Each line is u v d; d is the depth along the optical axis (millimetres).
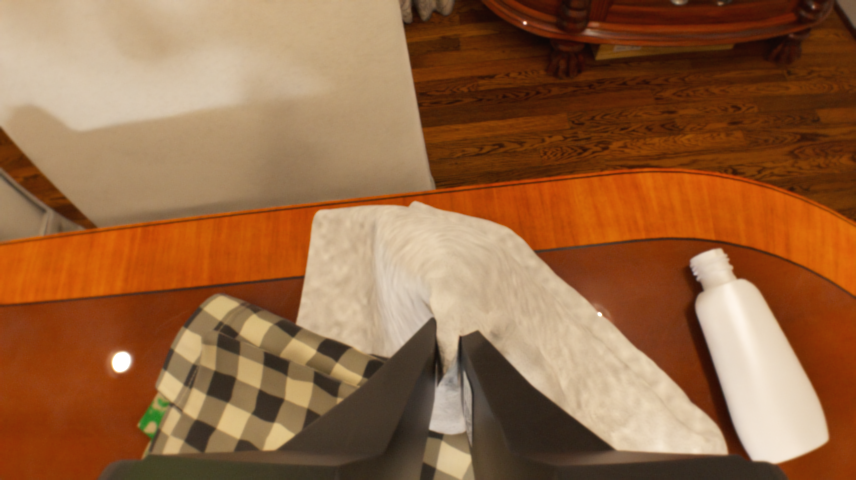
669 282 306
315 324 293
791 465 256
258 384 258
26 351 297
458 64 1370
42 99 406
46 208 680
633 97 1302
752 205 327
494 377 90
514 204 333
